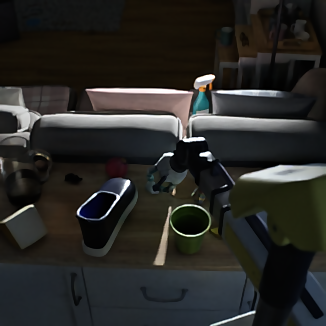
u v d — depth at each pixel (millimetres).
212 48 3875
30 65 3692
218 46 3110
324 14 2957
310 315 992
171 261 1487
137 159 1833
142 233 1561
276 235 608
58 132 1760
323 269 1475
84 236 1452
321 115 2327
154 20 4188
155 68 3666
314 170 580
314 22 3185
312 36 2926
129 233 1560
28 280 1588
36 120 1833
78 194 1674
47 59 3750
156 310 1669
